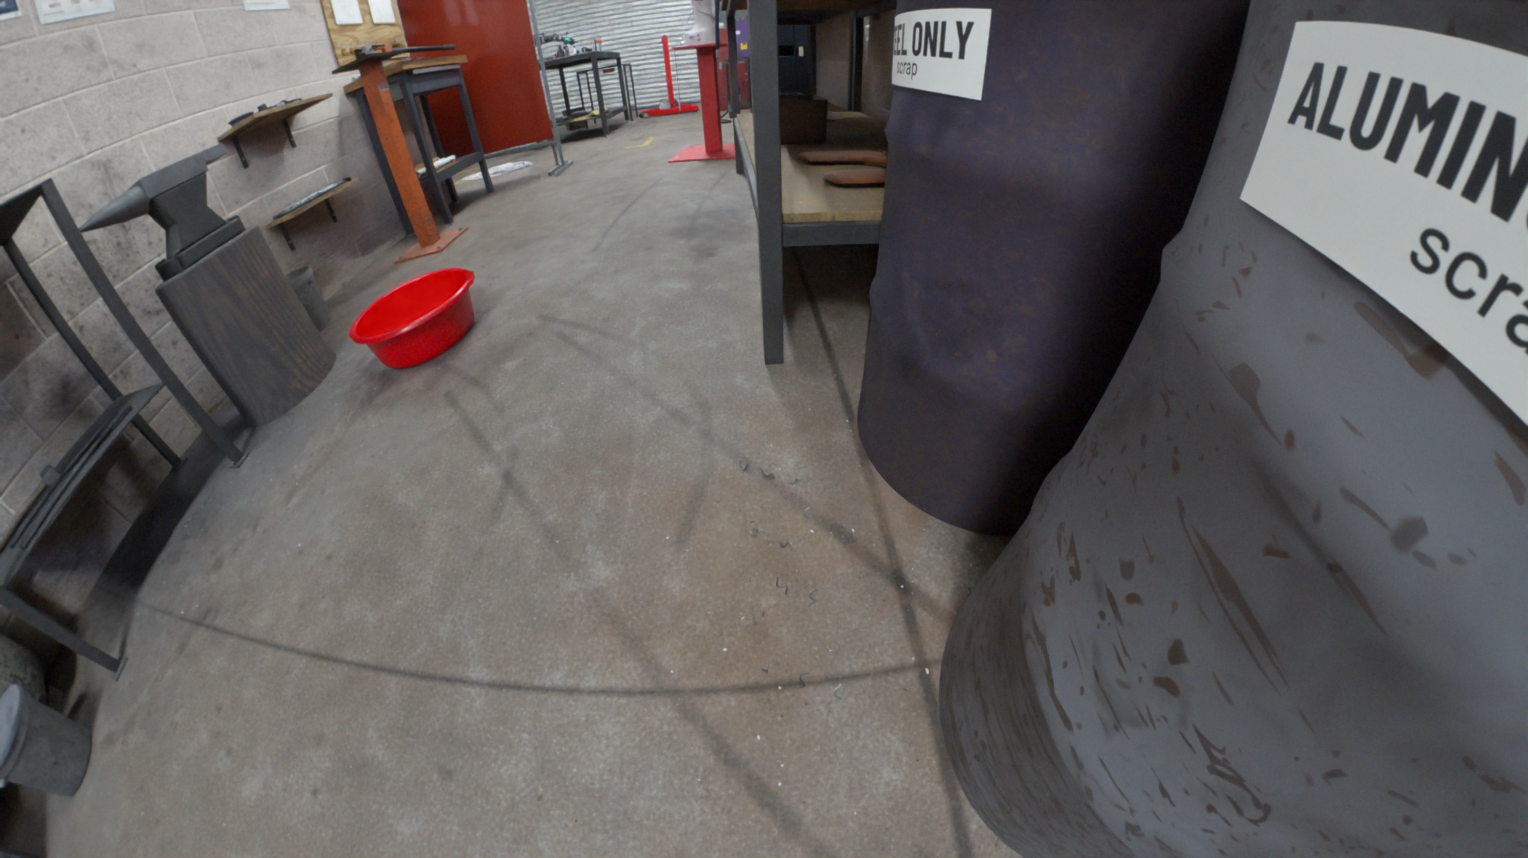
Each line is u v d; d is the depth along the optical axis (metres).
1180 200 0.260
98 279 0.358
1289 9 0.067
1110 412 0.249
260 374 0.831
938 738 0.423
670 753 0.428
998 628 0.346
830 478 0.715
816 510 0.672
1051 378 0.417
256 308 0.778
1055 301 0.367
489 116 2.355
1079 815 0.207
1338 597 0.075
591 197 2.040
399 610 0.541
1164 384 0.181
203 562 0.552
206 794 0.258
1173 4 0.167
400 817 0.331
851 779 0.400
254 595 0.521
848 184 0.829
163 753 0.268
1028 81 0.269
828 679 0.488
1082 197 0.293
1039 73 0.259
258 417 0.872
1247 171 0.115
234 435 0.861
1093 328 0.364
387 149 1.424
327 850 0.273
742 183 2.012
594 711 0.461
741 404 0.852
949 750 0.404
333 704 0.418
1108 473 0.228
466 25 1.906
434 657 0.494
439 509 0.685
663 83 5.723
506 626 0.538
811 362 0.938
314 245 1.404
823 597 0.569
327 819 0.302
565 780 0.397
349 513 0.672
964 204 0.379
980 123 0.322
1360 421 0.071
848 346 0.976
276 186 1.140
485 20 1.914
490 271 1.446
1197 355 0.152
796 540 0.635
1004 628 0.332
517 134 2.479
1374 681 0.056
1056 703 0.233
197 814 0.231
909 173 0.432
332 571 0.578
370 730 0.404
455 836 0.330
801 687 0.475
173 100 0.587
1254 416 0.113
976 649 0.384
